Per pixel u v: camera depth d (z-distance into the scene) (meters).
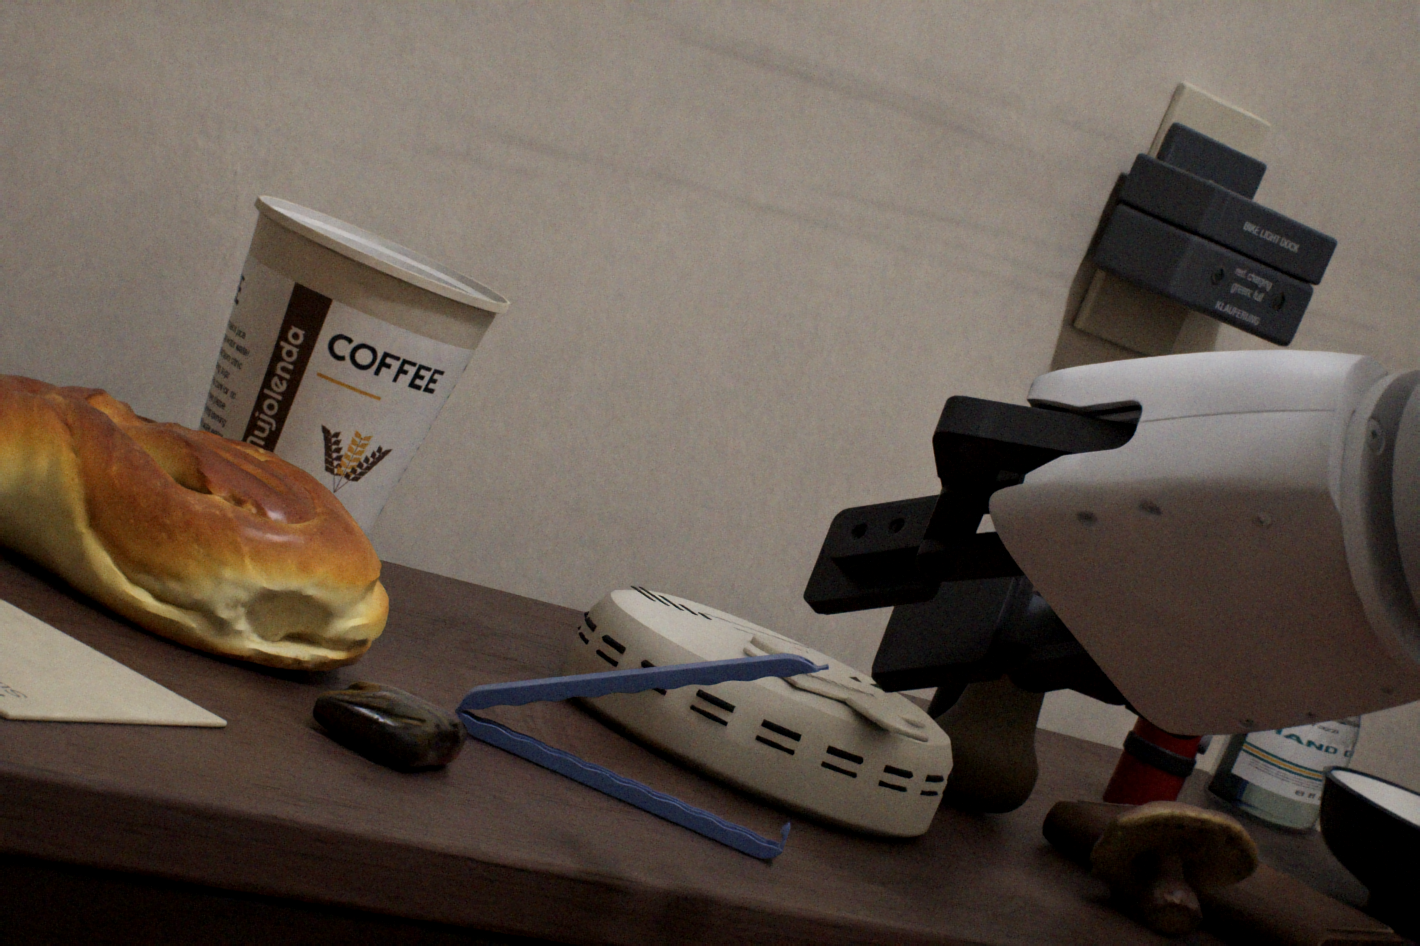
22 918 1.024
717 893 1.152
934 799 1.359
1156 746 1.634
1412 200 1.928
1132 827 1.393
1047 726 1.880
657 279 1.591
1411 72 1.890
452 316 1.320
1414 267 1.950
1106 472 1.009
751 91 1.589
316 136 1.443
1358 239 1.909
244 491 1.181
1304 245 1.788
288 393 1.316
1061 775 1.676
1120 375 1.029
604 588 1.635
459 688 1.290
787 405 1.672
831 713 1.321
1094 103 1.737
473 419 1.549
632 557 1.640
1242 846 1.399
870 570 1.086
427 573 1.488
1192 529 1.002
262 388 1.319
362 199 1.469
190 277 1.427
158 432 1.204
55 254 1.382
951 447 1.036
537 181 1.527
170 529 1.165
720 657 1.326
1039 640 1.091
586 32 1.516
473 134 1.495
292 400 1.316
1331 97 1.854
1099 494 1.009
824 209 1.643
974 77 1.677
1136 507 1.005
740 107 1.588
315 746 1.113
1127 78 1.747
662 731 1.322
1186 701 1.060
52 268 1.384
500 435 1.563
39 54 1.347
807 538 1.712
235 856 1.012
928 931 1.229
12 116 1.349
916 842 1.371
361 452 1.324
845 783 1.322
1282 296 1.791
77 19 1.353
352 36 1.438
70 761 0.978
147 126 1.390
